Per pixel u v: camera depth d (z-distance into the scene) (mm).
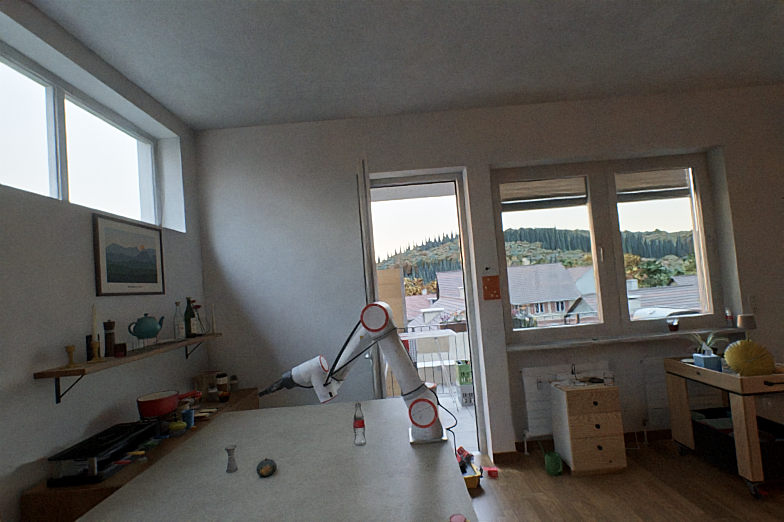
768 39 2742
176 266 2980
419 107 3346
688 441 3046
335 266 3392
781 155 3447
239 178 3423
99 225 2200
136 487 1489
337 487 1362
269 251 3396
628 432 3512
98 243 2173
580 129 3451
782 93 3471
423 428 1697
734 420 2605
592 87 3242
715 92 3470
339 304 3378
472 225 3411
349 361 1732
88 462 1673
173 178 3169
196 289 3254
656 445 3400
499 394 3349
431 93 3118
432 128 3448
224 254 3394
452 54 2608
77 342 2001
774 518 2329
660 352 3548
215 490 1413
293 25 2201
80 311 2036
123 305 2363
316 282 3386
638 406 3526
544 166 3619
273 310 3374
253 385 3346
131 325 2275
